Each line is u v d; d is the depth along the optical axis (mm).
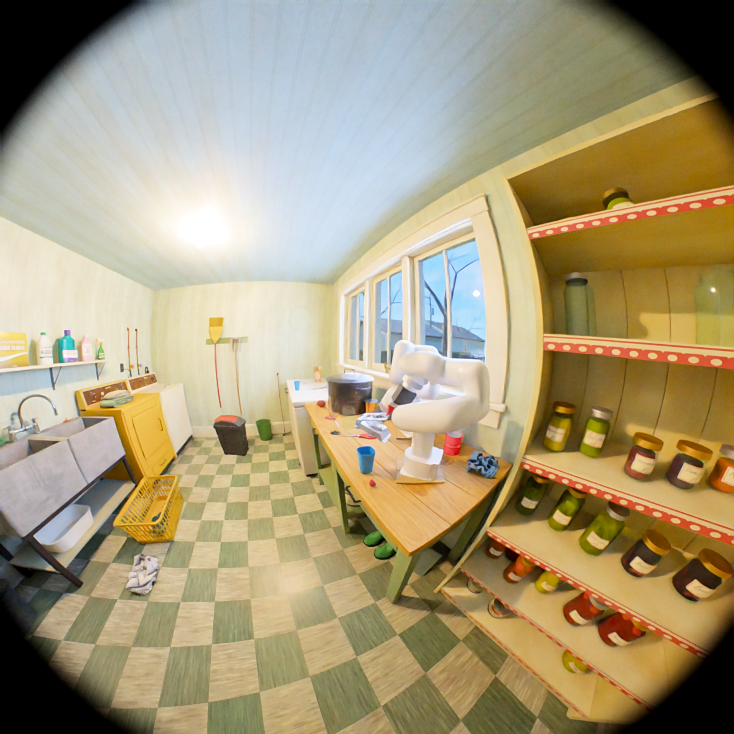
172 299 1451
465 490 483
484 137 250
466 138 287
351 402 1230
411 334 1290
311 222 1083
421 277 1227
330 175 611
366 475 613
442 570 605
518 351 593
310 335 2706
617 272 163
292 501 1247
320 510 1199
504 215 489
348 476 602
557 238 210
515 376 611
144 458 643
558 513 239
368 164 544
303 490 1425
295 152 396
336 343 2613
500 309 629
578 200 151
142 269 702
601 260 177
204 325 1838
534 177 172
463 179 561
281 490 1360
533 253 260
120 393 560
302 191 711
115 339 638
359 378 1266
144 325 1142
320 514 1152
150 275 873
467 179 551
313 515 1127
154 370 1401
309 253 1626
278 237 1209
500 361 656
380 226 1205
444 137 314
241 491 1183
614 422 213
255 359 2326
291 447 2213
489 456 614
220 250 1109
